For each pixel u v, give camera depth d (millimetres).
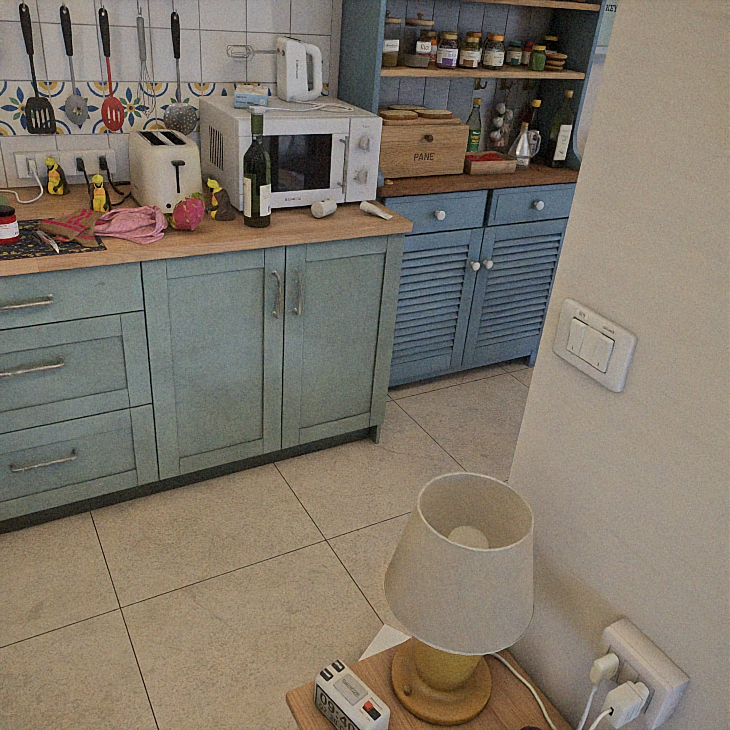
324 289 2100
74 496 2002
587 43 2600
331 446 2509
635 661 854
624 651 868
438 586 873
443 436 2631
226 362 2050
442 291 2659
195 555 2008
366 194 2210
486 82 2645
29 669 1653
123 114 2080
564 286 898
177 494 2228
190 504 2192
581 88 2663
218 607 1855
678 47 701
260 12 2194
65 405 1857
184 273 1847
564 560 996
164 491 2235
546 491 1003
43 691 1608
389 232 2087
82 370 1840
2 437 1812
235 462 2323
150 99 2154
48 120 2044
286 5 2223
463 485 990
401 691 1037
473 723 1020
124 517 2118
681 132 715
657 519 835
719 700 804
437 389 2927
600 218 826
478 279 2723
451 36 2333
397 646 1125
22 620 1770
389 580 958
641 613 885
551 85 2790
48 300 1673
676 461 795
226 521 2139
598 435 894
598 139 808
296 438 2319
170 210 1947
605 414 876
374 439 2552
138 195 1995
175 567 1963
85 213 1860
